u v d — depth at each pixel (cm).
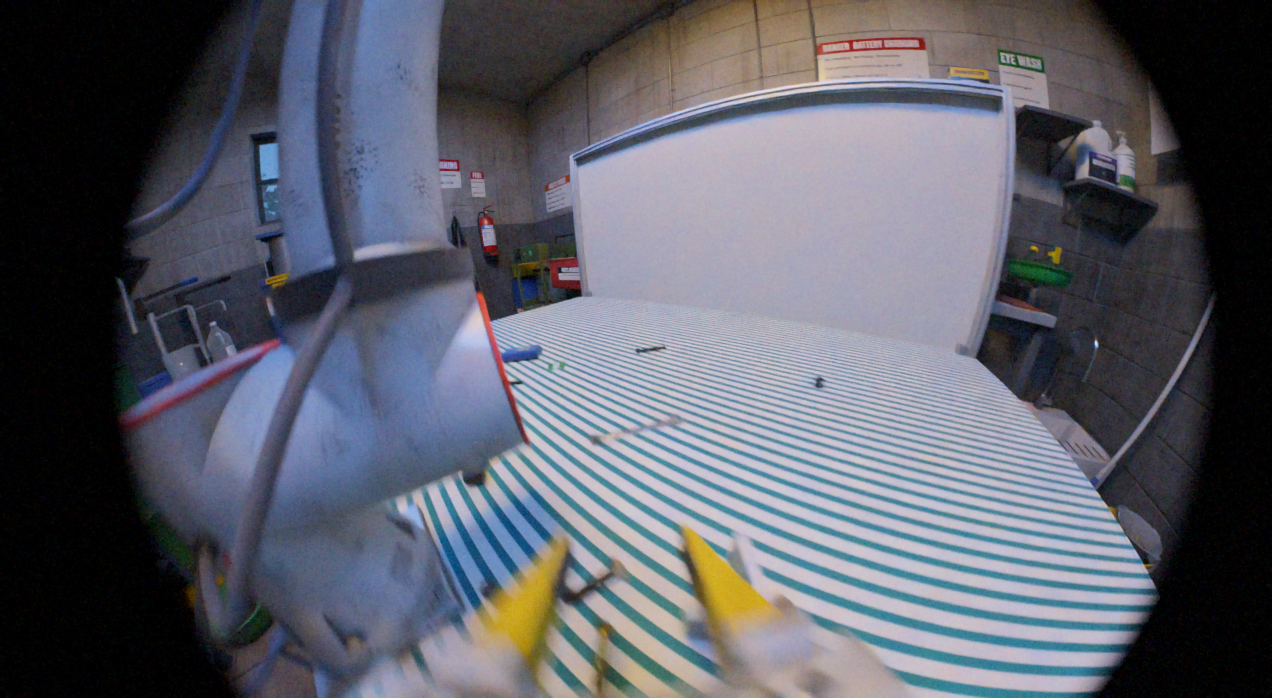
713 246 88.3
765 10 80.9
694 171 81.7
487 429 11.8
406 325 8.6
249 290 61.8
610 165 100.2
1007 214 32.7
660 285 107.5
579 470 28.2
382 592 8.6
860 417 33.8
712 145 74.6
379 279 7.0
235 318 54.8
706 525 21.4
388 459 8.3
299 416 5.6
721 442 32.1
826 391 41.4
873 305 64.5
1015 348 72.3
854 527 18.7
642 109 145.8
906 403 35.2
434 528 18.6
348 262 5.7
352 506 7.3
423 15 5.3
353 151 5.5
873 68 70.5
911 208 49.7
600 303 115.9
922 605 10.5
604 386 46.7
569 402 41.8
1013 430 23.0
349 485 7.0
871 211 56.4
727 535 20.3
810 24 73.9
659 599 15.3
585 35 124.3
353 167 5.8
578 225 120.6
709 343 65.0
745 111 64.4
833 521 19.8
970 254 43.6
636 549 19.4
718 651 5.2
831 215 63.3
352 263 5.9
